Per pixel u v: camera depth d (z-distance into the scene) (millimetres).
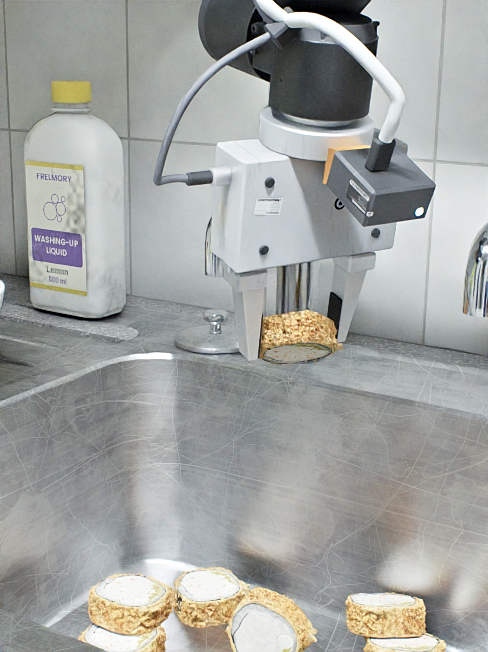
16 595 705
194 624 728
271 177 576
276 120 582
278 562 769
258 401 757
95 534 774
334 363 772
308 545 753
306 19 521
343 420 721
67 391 732
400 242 819
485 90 756
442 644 667
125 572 802
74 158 845
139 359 787
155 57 903
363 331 855
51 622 732
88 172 844
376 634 671
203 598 730
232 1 595
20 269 1049
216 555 799
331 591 749
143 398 793
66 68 959
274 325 642
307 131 567
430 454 690
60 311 893
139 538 810
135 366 786
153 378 792
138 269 967
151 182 936
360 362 775
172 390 793
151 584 712
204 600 727
